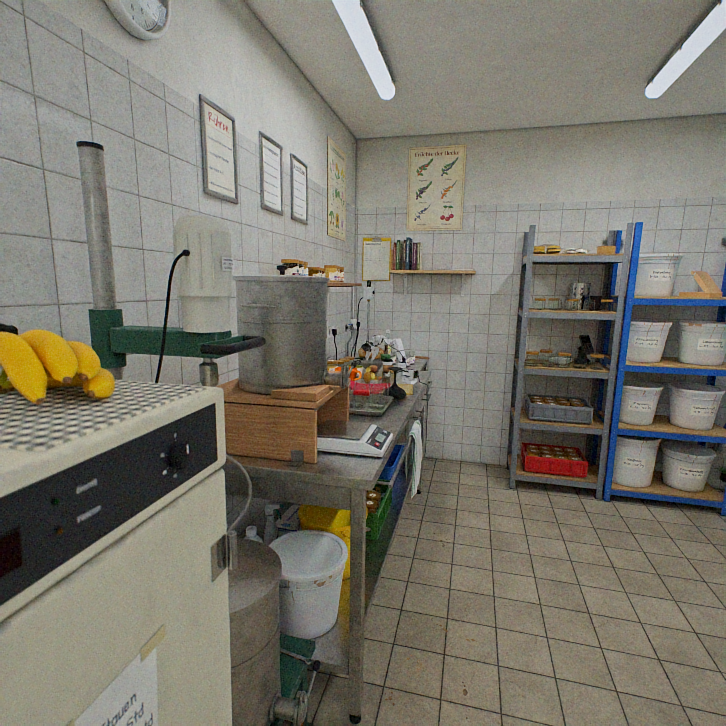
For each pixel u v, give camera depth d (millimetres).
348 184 3405
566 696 1641
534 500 3105
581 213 3263
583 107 2884
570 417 3143
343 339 3509
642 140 3110
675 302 2827
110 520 504
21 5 995
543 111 2950
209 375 1070
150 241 1397
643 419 3056
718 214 3081
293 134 2386
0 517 388
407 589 2178
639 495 3063
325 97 2770
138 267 1354
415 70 2410
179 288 1008
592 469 3345
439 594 2148
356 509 1391
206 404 673
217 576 733
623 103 2823
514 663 1773
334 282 2472
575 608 2079
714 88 2624
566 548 2547
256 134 2003
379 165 3528
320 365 1570
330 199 3006
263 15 1950
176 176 1499
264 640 1129
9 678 410
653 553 2524
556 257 2955
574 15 1926
